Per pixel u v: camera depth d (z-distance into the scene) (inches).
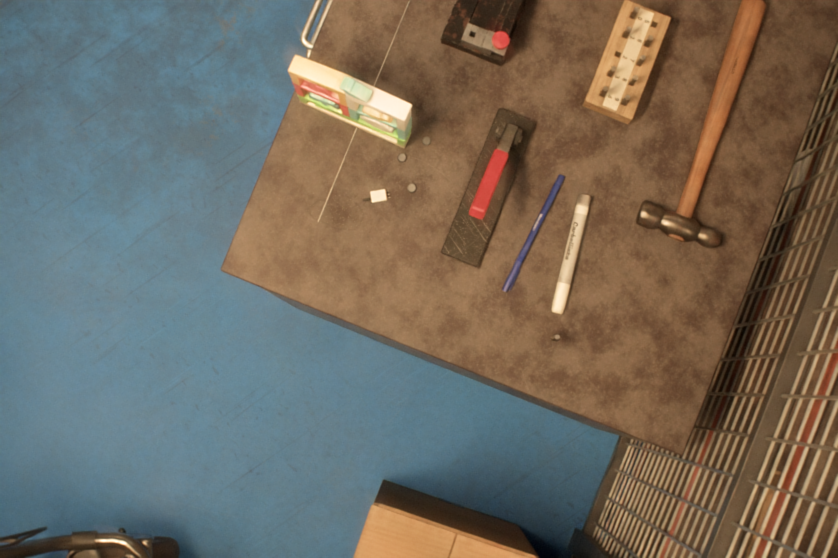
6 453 110.10
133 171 111.68
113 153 111.79
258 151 111.75
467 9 73.36
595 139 74.00
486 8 73.52
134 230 111.34
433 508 98.43
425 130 74.06
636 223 73.02
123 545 99.20
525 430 110.12
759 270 105.43
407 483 109.85
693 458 104.44
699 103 74.13
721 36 74.38
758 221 73.67
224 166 111.68
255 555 109.48
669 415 72.96
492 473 109.89
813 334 65.11
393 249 73.62
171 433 110.18
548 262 73.55
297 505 109.75
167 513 109.73
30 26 112.56
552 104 74.14
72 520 109.71
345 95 66.83
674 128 74.03
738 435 72.22
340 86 65.77
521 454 109.98
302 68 66.90
